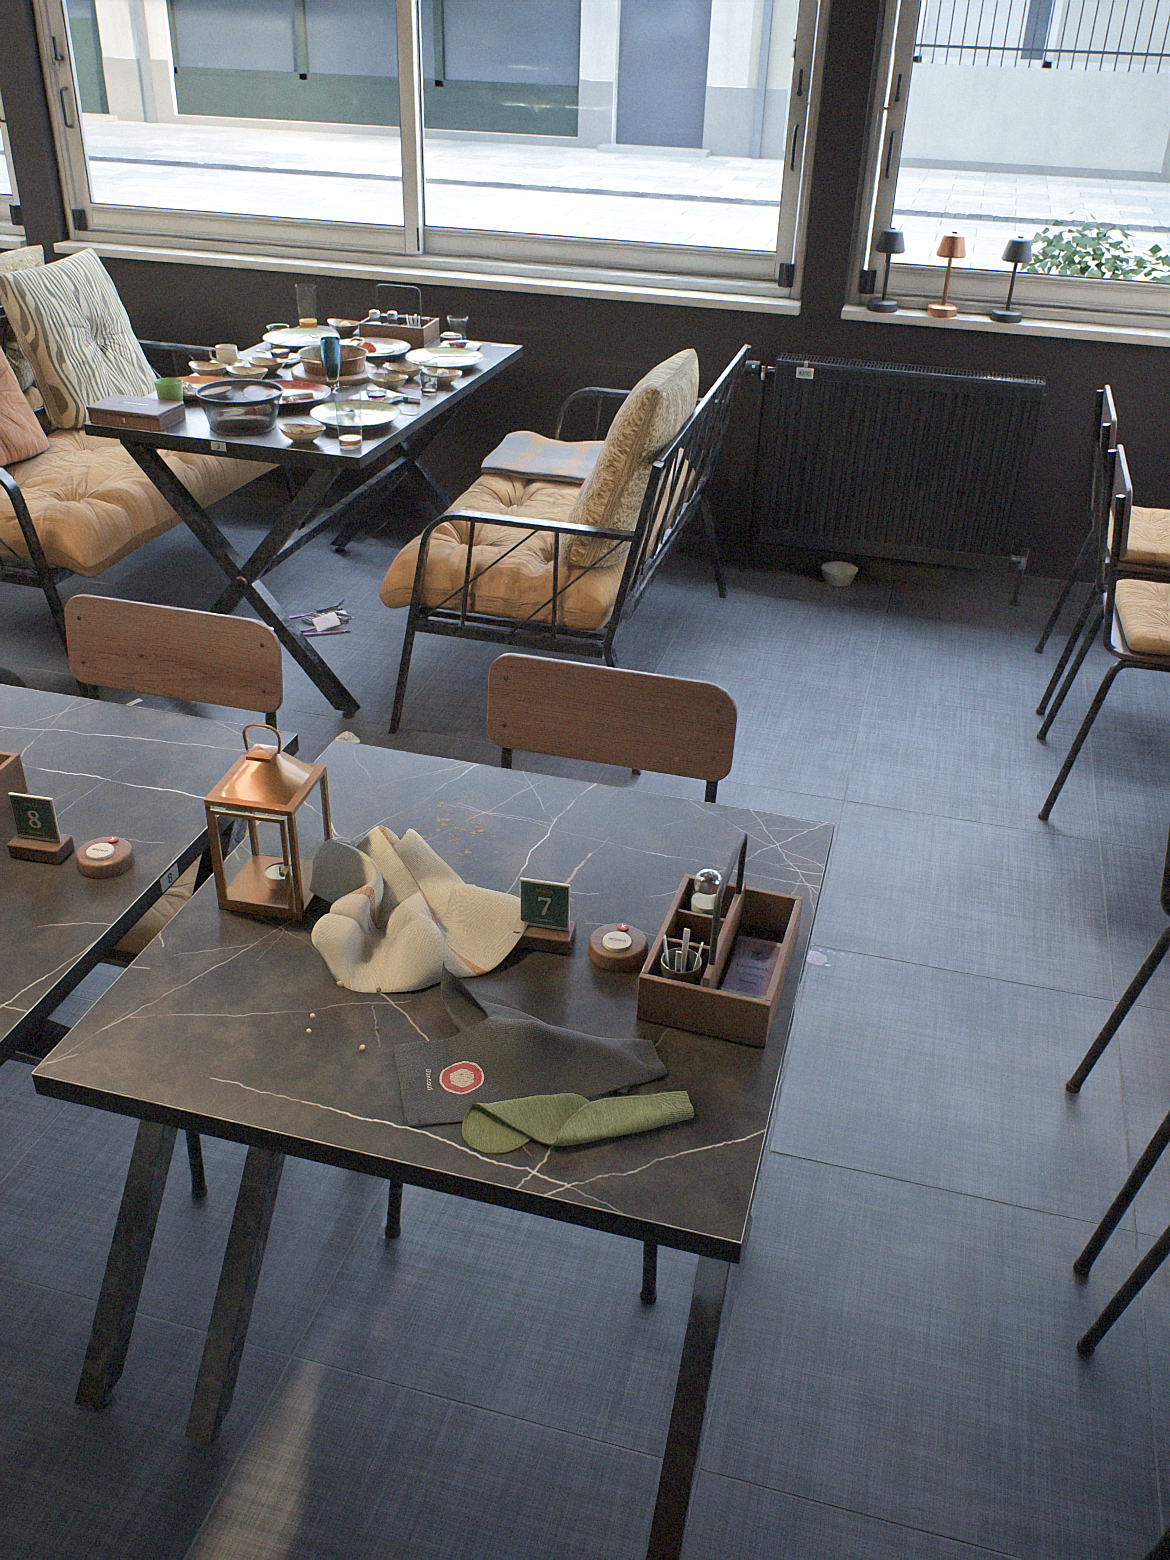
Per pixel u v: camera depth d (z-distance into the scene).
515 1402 1.911
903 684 3.892
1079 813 3.310
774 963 1.559
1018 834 3.221
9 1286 2.056
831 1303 2.067
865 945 2.836
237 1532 1.743
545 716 2.138
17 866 1.727
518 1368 1.958
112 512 3.651
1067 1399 1.937
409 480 4.892
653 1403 1.915
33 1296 2.042
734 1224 1.261
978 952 2.825
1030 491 4.313
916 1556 1.739
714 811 1.883
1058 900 2.993
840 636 4.166
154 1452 1.834
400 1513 1.770
